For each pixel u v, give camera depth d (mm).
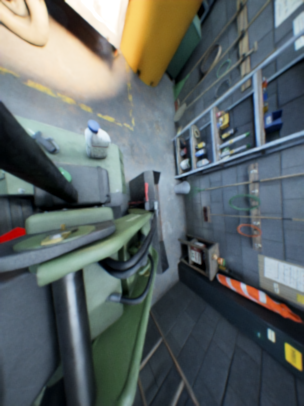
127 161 1406
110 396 173
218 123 1374
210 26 1551
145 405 675
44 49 911
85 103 1103
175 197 2082
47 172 172
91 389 164
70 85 1023
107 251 150
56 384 203
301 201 1023
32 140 135
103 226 198
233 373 931
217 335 1194
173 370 978
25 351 158
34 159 139
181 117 2155
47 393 194
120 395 172
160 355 1080
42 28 776
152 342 1185
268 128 1048
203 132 1791
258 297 1149
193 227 2157
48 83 920
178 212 2131
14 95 793
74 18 1064
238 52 1314
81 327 156
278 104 1087
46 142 412
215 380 904
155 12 1055
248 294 1213
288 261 1128
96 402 169
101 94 1213
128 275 193
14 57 800
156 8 1034
